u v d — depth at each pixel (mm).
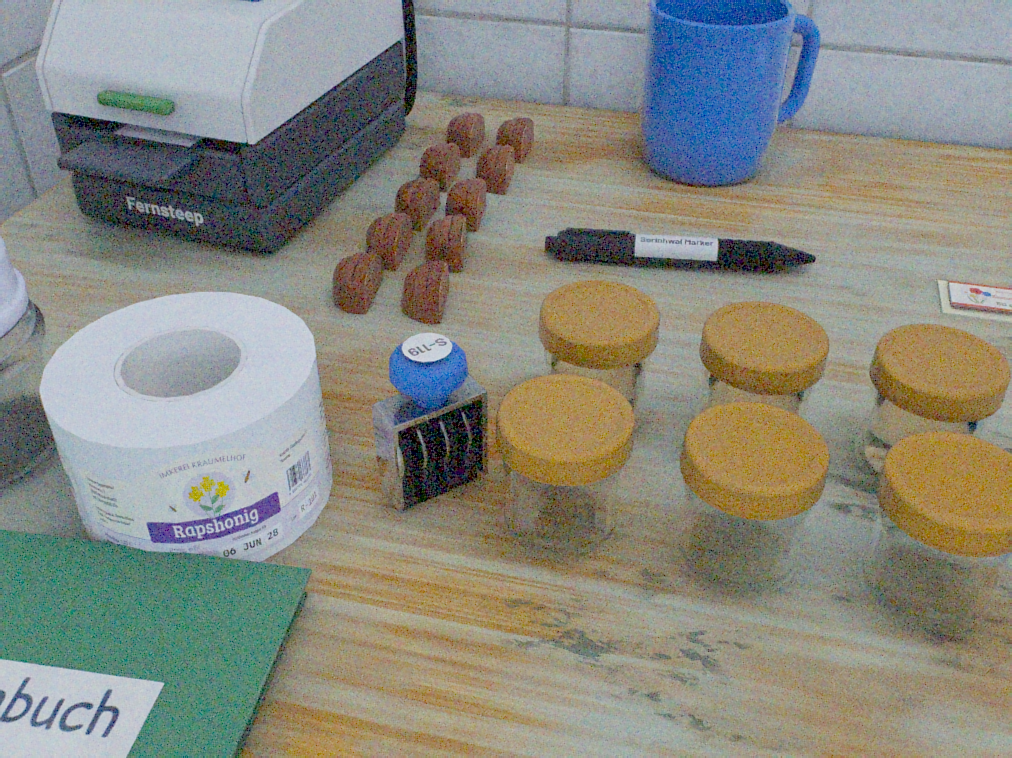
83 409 320
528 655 316
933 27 602
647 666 312
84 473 320
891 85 628
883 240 530
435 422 353
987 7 589
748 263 497
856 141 632
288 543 352
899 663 314
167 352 359
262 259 511
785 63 552
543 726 295
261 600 316
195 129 477
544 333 380
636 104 675
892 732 294
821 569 345
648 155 589
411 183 538
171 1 484
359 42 544
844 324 466
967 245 527
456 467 368
